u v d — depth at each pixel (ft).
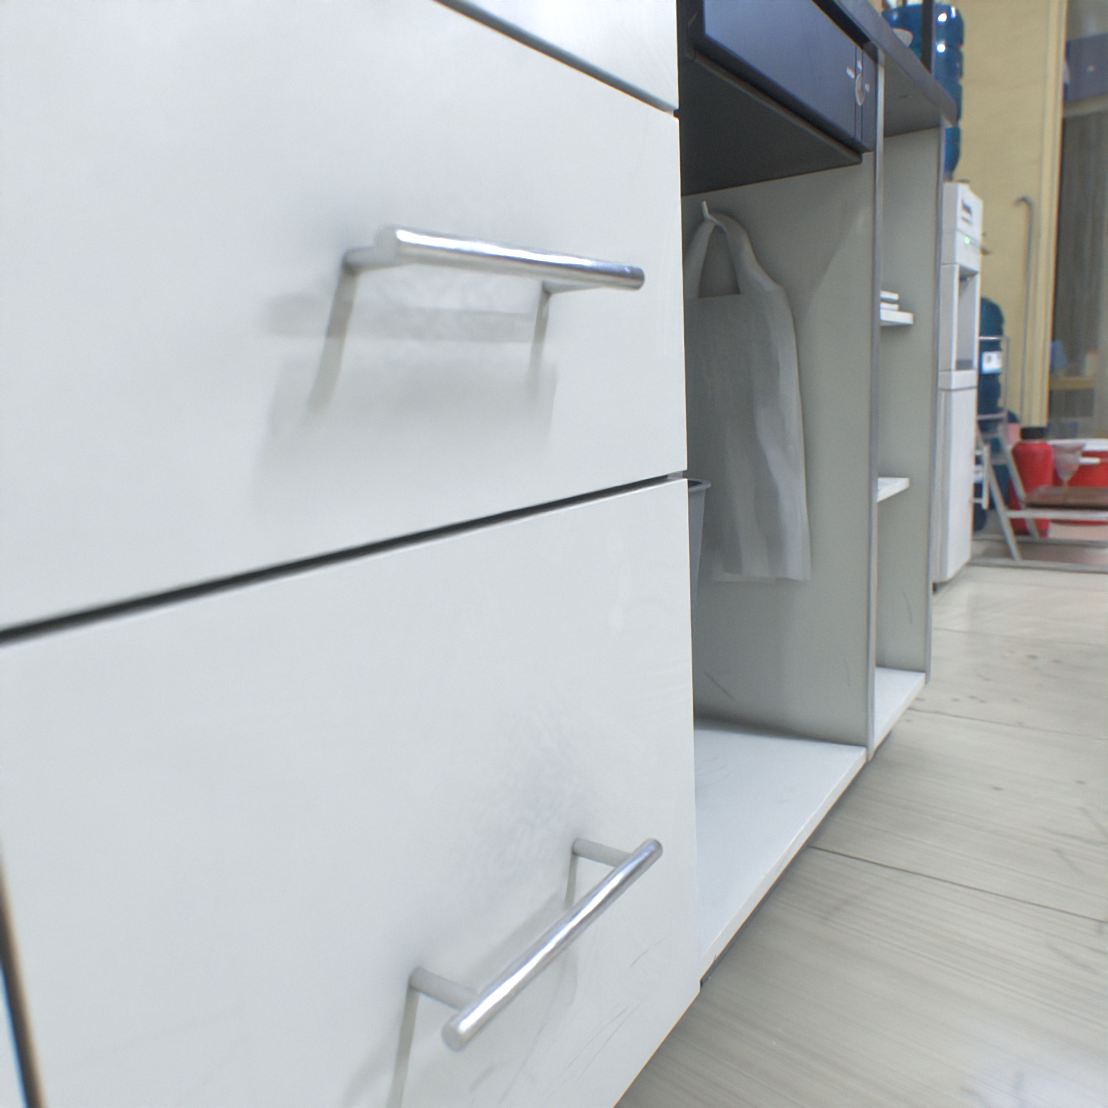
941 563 7.121
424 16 1.159
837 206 3.178
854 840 3.460
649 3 1.632
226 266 0.941
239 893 1.004
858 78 2.752
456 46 1.213
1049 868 3.201
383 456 1.147
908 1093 2.237
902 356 4.095
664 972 1.937
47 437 0.801
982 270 11.800
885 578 4.320
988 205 11.627
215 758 0.967
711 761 3.413
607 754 1.673
